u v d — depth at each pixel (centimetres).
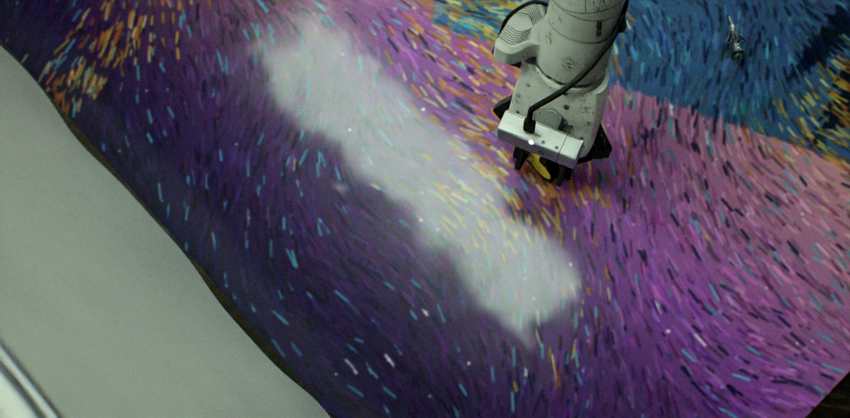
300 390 86.7
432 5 100.4
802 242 93.5
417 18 100.0
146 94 97.4
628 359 90.2
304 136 96.2
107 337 47.1
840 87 98.1
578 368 89.9
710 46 99.3
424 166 95.4
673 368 90.0
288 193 94.5
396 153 95.8
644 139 96.4
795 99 97.7
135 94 97.4
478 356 90.2
